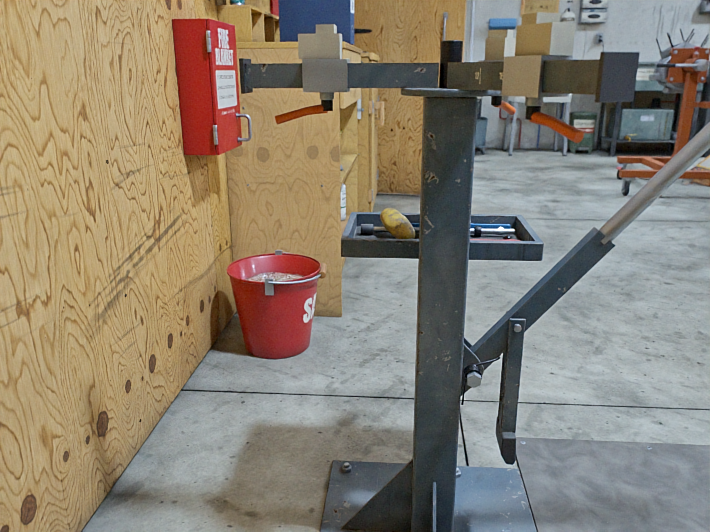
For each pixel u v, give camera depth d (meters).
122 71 1.258
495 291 2.387
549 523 1.154
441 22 3.808
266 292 1.716
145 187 1.382
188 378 1.690
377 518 1.126
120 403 1.281
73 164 1.079
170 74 1.515
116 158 1.240
